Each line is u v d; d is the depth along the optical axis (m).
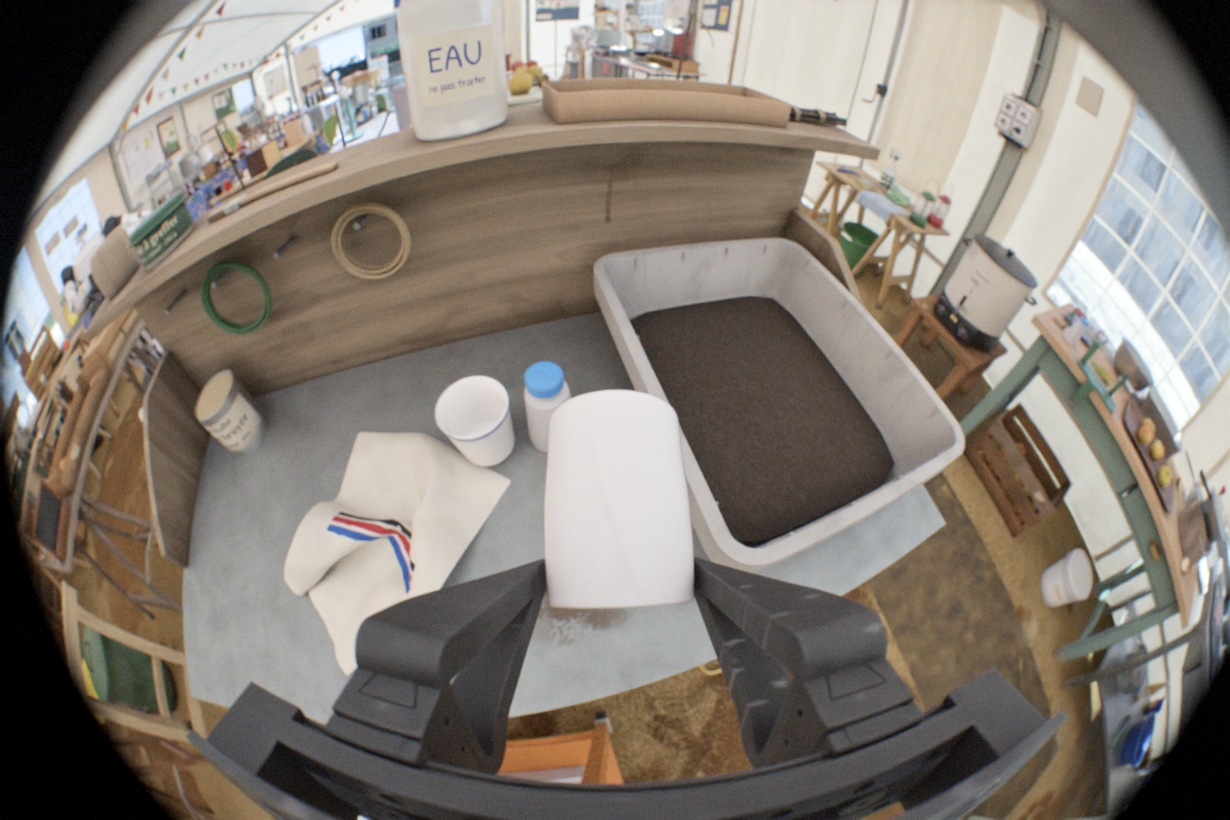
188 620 0.205
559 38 6.267
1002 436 1.202
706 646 0.324
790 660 0.061
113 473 0.777
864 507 0.289
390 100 6.882
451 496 0.380
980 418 1.240
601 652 0.316
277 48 3.423
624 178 0.450
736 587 0.093
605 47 4.458
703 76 3.617
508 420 0.398
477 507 0.391
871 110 1.940
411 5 0.166
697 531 0.304
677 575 0.108
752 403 0.448
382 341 0.499
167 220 0.165
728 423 0.435
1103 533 0.958
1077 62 0.507
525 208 0.438
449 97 0.237
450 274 0.467
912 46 1.381
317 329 0.433
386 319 0.475
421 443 0.413
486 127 0.278
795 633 0.061
